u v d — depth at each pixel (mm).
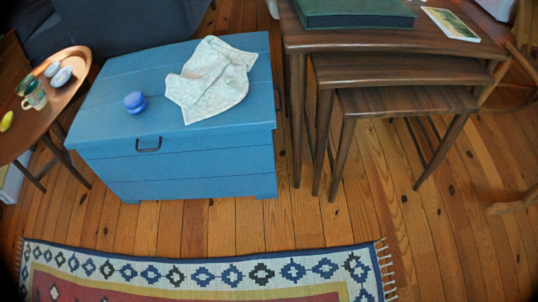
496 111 1002
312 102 1094
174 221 802
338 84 468
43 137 619
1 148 557
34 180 789
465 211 754
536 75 581
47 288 594
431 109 491
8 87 966
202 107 583
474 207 757
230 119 562
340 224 778
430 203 791
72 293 606
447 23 511
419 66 490
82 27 977
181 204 839
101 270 677
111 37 1067
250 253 736
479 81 471
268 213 813
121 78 693
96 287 636
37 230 745
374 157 917
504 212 640
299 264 703
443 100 505
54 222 777
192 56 667
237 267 705
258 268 703
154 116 583
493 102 1074
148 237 766
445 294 595
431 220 753
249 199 845
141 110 588
